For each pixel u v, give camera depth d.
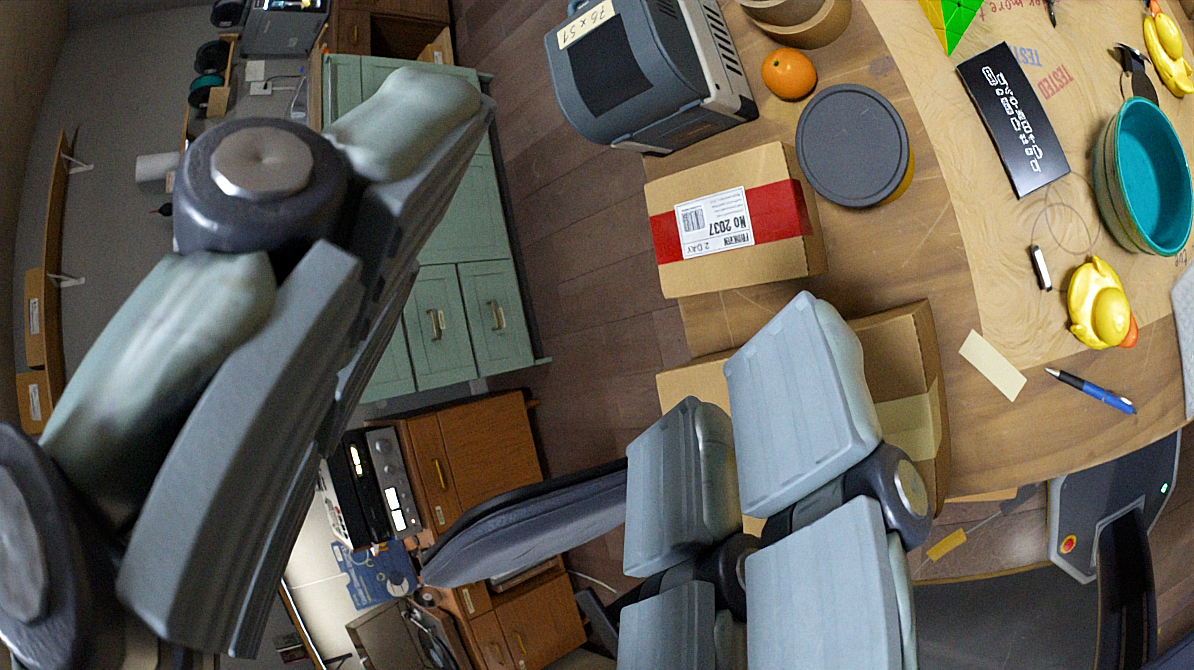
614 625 1.022
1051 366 0.268
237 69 1.781
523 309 2.023
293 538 0.051
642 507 0.083
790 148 0.401
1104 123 0.183
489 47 2.159
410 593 1.939
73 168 1.122
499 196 2.049
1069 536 0.526
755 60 0.446
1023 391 0.291
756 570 0.053
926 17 0.304
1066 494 0.558
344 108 1.618
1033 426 0.281
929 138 0.336
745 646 0.059
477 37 2.223
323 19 1.814
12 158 0.664
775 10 0.338
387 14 1.972
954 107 0.310
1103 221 0.209
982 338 0.322
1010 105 0.254
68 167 1.098
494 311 1.863
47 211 0.899
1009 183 0.285
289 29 1.771
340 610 1.697
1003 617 0.781
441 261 1.794
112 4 1.066
